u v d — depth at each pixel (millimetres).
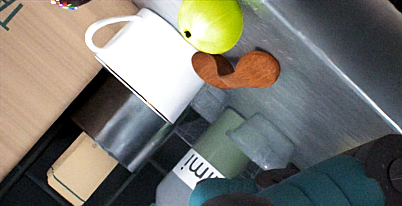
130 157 840
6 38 736
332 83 385
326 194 154
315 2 356
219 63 573
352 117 420
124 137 831
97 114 834
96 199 957
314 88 431
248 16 401
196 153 882
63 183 847
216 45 379
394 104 370
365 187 157
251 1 367
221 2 374
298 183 156
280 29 371
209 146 879
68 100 754
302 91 468
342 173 158
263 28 399
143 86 666
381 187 159
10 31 736
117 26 755
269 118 715
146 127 836
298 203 151
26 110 747
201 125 953
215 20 373
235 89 724
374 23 363
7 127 745
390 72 368
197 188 206
